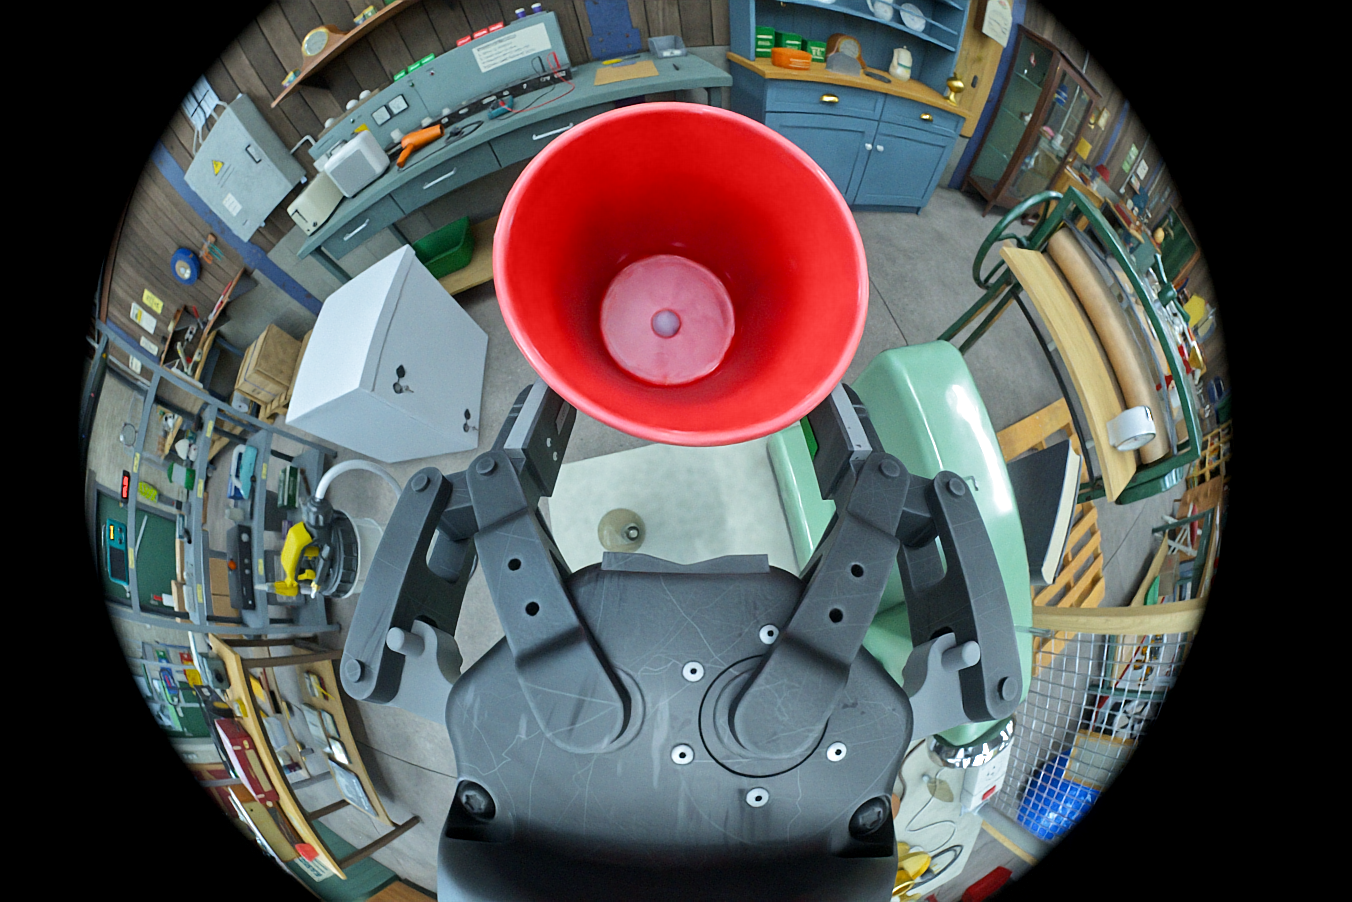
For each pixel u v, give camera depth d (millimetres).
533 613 50
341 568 640
